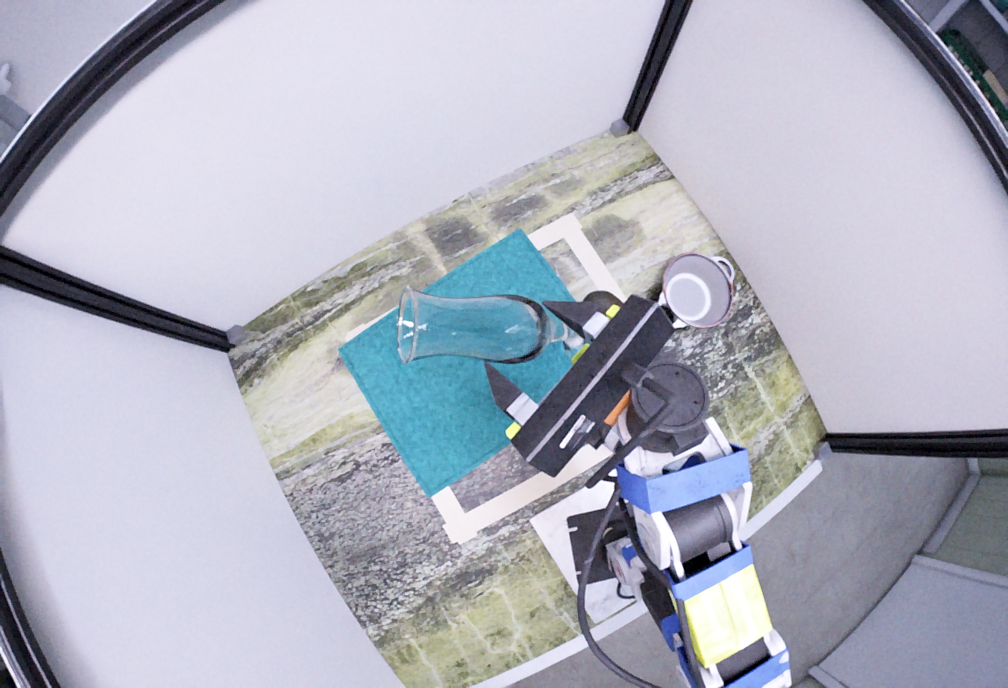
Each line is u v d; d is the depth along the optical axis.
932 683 0.647
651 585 0.412
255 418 0.651
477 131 0.573
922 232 0.313
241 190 0.410
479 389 0.661
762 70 0.410
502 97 0.525
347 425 0.652
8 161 0.134
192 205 0.375
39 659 0.091
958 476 1.402
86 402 0.295
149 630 0.230
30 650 0.089
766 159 0.505
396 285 0.696
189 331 0.536
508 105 0.549
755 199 0.575
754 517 0.629
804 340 0.624
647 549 0.286
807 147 0.422
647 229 0.720
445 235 0.713
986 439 0.277
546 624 0.595
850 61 0.284
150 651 0.214
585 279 0.700
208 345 0.605
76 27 0.227
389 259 0.704
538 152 0.720
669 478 0.252
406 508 0.629
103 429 0.308
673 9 0.441
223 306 0.588
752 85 0.443
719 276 0.656
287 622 0.434
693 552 0.261
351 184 0.531
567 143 0.738
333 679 0.430
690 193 0.728
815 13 0.281
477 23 0.375
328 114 0.393
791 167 0.469
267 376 0.665
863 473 1.426
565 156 0.746
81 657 0.139
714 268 0.656
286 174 0.437
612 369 0.229
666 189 0.736
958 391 0.329
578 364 0.244
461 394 0.660
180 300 0.498
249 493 0.535
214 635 0.306
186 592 0.309
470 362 0.669
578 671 1.291
